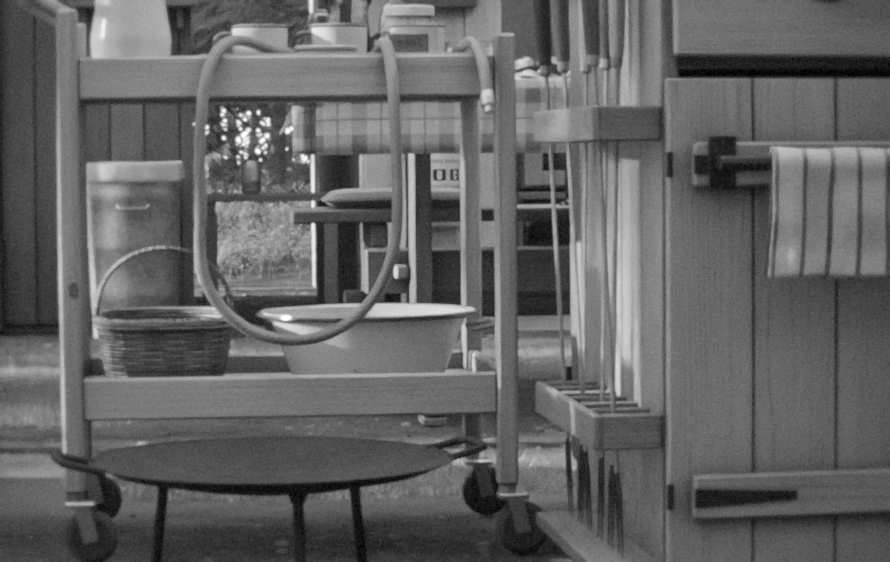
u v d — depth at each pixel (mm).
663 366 2727
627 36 2894
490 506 3893
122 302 7659
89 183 7693
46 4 3385
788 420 2726
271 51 3539
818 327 2725
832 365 2729
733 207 2707
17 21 7905
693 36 2692
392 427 5182
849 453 2737
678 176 2697
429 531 3744
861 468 2739
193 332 3497
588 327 3192
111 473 2871
